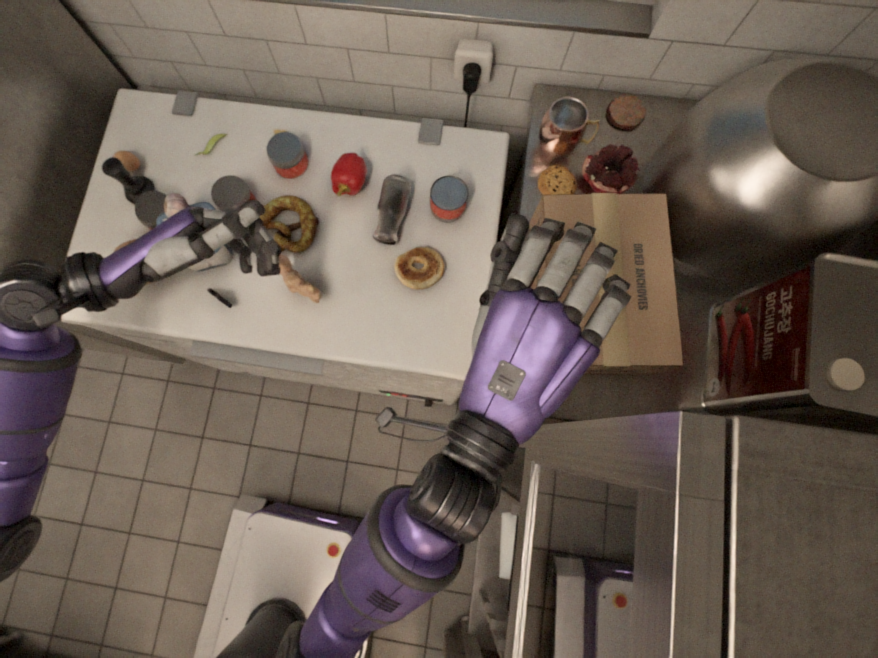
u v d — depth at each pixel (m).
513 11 0.924
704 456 0.349
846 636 0.319
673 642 0.325
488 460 0.516
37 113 0.992
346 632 0.658
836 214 0.753
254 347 0.968
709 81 0.991
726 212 0.810
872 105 0.749
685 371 0.922
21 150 0.968
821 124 0.746
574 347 0.507
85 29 1.118
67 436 1.806
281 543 1.435
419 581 0.529
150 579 1.691
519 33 0.947
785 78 0.764
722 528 0.339
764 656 0.318
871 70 0.910
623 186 0.955
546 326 0.503
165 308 0.987
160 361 1.853
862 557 0.329
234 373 1.833
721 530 0.339
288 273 0.867
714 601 0.330
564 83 1.055
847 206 0.746
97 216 1.035
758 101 0.767
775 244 0.805
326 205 1.021
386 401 1.790
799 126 0.746
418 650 1.614
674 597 0.331
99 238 1.025
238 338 0.968
